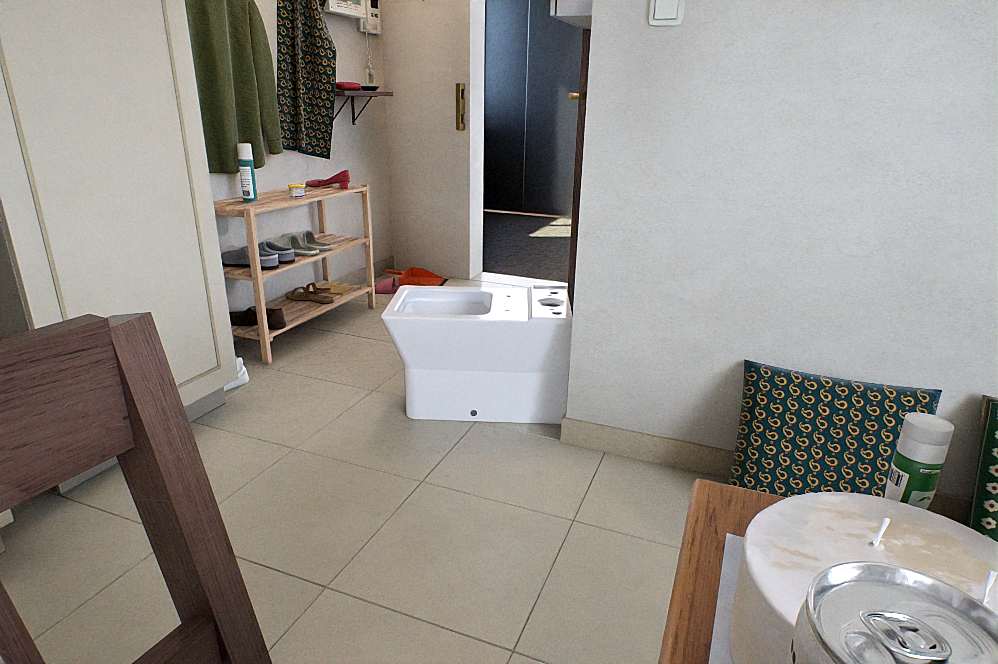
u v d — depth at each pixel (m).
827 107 1.461
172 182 1.796
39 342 0.350
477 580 1.437
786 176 1.539
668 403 1.848
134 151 1.672
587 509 1.693
